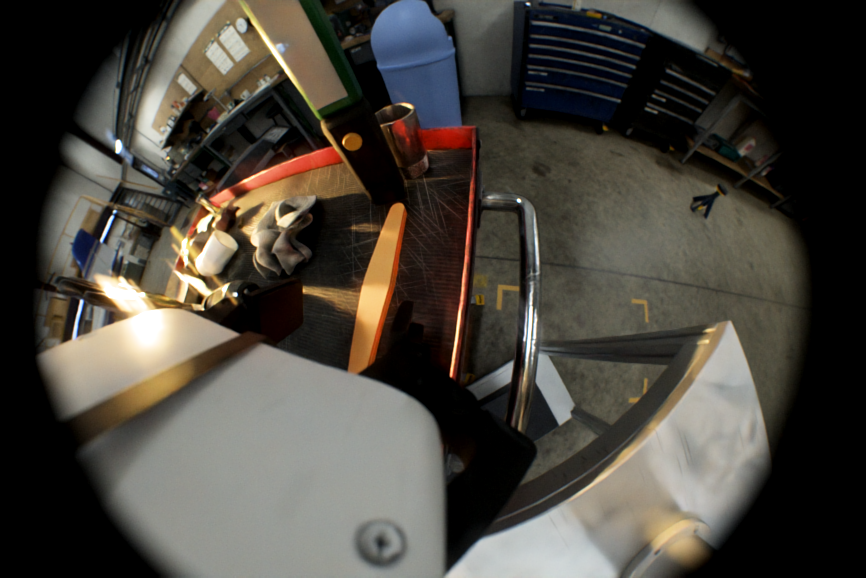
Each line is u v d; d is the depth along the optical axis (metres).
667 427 0.081
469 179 0.207
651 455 0.078
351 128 0.120
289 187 0.287
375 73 1.254
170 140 1.587
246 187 0.325
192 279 0.319
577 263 0.951
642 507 0.061
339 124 0.115
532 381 0.158
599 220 0.980
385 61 0.659
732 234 0.608
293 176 0.296
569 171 1.117
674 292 0.734
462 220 0.194
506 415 0.160
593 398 0.741
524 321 0.176
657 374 0.656
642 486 0.070
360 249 0.209
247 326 0.068
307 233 0.237
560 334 0.878
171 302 0.166
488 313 0.990
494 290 1.016
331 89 0.088
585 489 0.088
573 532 0.074
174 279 0.307
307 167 0.280
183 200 3.678
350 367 0.162
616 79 0.655
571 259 0.964
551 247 1.009
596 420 0.479
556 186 1.105
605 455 0.106
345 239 0.218
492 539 0.089
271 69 1.165
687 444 0.066
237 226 0.305
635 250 0.874
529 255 0.190
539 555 0.072
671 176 0.902
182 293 0.297
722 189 0.492
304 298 0.209
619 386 0.715
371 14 0.735
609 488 0.081
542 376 0.722
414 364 0.058
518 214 0.216
